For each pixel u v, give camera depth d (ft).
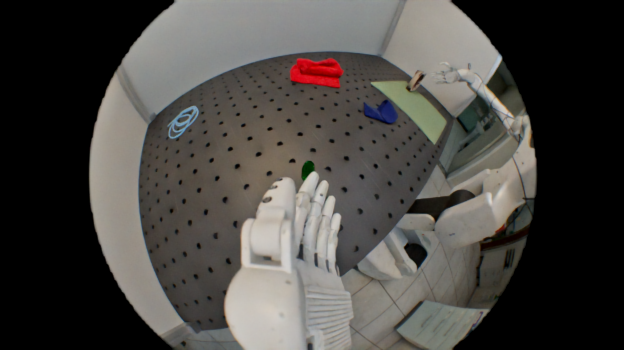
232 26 0.758
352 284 2.688
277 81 1.253
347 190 0.846
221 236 0.636
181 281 0.425
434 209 1.166
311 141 0.960
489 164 2.069
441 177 4.488
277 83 1.234
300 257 0.262
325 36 1.595
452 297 2.055
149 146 0.757
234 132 0.922
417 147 1.119
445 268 2.824
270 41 1.303
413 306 2.255
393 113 1.159
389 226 0.779
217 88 1.159
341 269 0.651
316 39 1.603
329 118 1.078
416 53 1.701
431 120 1.437
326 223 0.448
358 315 2.257
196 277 0.495
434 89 1.969
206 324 0.309
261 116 1.026
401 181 0.927
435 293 2.375
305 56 1.684
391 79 1.778
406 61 2.097
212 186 0.742
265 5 0.660
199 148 0.833
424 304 1.923
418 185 0.938
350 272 2.827
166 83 0.760
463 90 1.263
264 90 1.164
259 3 0.588
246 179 0.794
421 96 1.768
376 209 0.817
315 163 0.893
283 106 1.081
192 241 0.578
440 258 3.020
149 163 0.693
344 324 0.174
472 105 5.891
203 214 0.663
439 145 1.236
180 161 0.767
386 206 0.833
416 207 1.491
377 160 0.970
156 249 0.449
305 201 0.385
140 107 0.565
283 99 1.122
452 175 4.139
